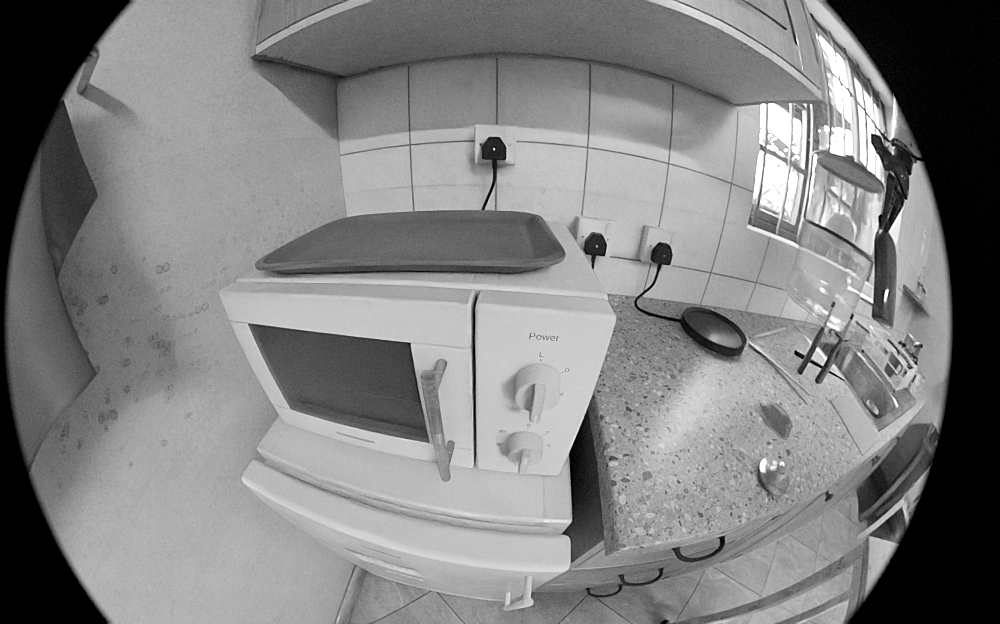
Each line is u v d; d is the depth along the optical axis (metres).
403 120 0.526
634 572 0.420
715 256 0.565
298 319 0.249
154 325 0.209
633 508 0.238
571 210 0.589
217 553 0.238
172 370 0.240
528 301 0.216
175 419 0.236
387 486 0.328
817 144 0.333
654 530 0.211
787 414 0.291
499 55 0.426
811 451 0.212
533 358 0.230
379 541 0.266
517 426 0.280
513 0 0.210
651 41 0.243
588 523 0.327
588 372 0.229
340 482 0.325
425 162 0.577
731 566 0.569
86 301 0.093
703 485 0.241
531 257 0.290
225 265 0.333
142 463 0.158
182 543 0.176
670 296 0.651
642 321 0.567
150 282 0.197
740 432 0.292
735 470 0.243
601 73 0.406
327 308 0.235
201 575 0.180
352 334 0.247
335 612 0.522
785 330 0.526
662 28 0.192
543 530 0.290
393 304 0.222
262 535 0.364
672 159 0.473
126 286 0.157
